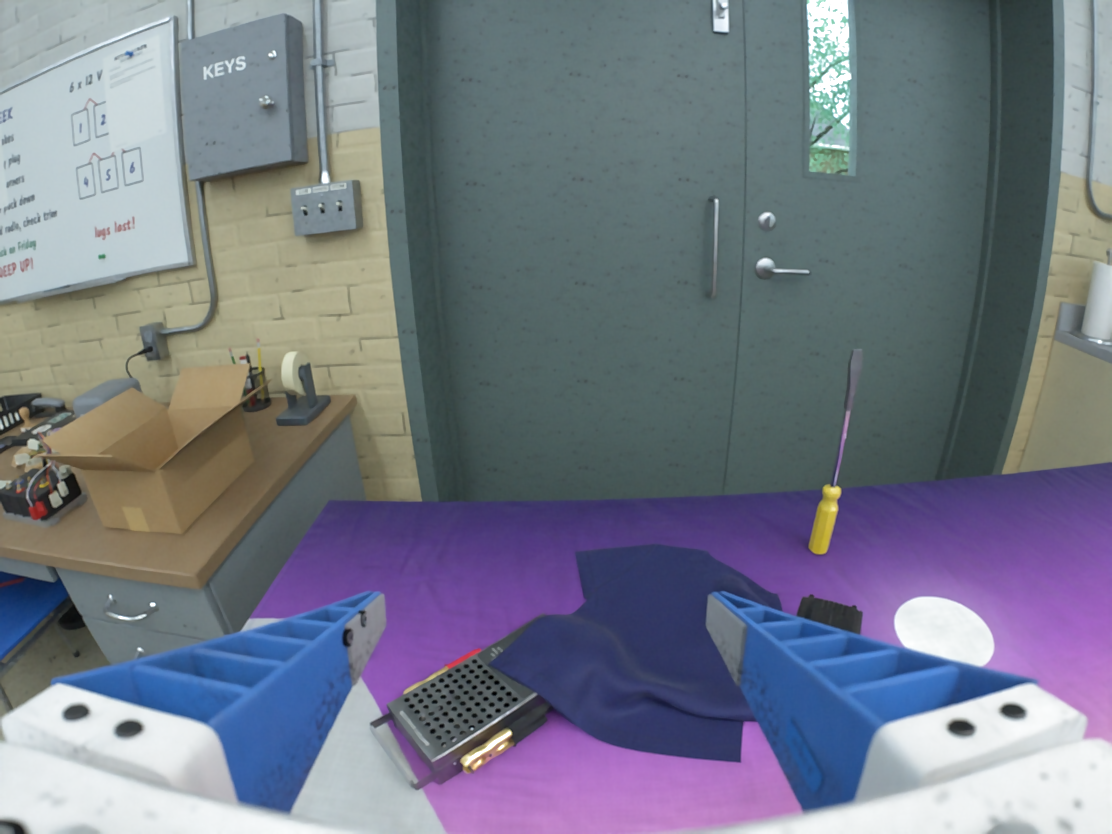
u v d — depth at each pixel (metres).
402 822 0.379
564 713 0.471
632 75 1.305
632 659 0.553
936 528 0.740
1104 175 1.084
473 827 0.379
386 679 0.538
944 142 1.332
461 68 1.296
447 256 1.502
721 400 1.673
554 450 1.739
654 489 1.796
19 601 0.882
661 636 0.594
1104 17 0.890
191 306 1.271
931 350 1.600
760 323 1.576
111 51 0.964
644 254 1.501
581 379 1.647
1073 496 0.766
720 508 0.846
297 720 0.084
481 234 1.479
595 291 1.544
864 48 1.239
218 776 0.057
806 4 1.197
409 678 0.541
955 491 0.834
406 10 1.082
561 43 1.271
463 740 0.426
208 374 0.987
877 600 0.612
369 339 1.316
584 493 1.801
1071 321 1.249
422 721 0.444
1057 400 1.287
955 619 0.556
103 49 0.959
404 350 1.328
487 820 0.386
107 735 0.050
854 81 1.293
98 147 1.065
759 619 0.126
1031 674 0.447
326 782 0.409
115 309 1.265
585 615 0.631
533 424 1.704
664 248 1.494
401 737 0.467
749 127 1.353
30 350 1.304
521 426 1.707
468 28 1.250
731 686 0.508
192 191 1.152
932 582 0.627
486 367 1.632
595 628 0.565
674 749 0.449
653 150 1.387
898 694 0.075
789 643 0.100
